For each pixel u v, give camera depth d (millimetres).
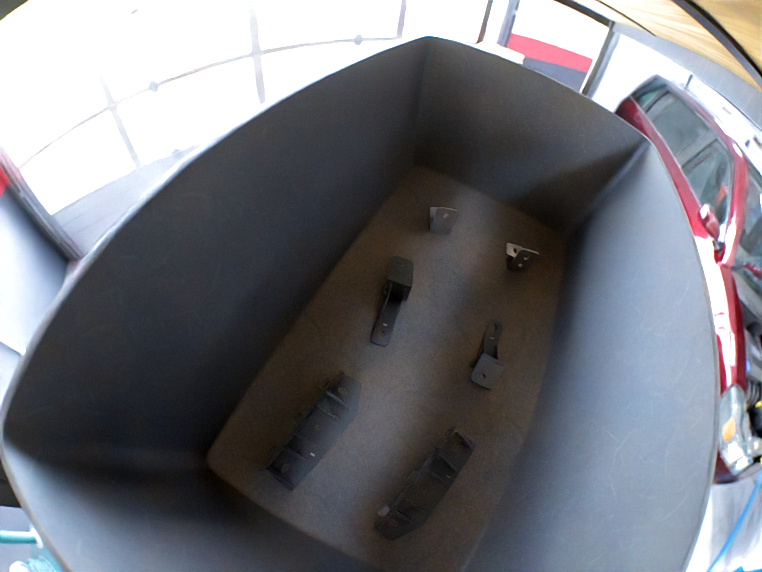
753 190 3320
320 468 344
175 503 188
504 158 568
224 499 262
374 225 568
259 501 305
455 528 308
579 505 202
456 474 349
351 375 419
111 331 164
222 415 343
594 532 158
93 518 87
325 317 462
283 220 333
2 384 610
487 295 511
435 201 620
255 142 242
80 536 62
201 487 253
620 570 99
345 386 405
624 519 139
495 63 438
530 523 245
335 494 326
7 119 611
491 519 312
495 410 406
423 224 582
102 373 159
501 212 628
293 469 335
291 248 371
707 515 413
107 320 158
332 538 290
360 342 446
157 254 191
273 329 401
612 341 312
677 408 160
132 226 161
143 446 212
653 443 166
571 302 470
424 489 339
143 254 178
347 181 433
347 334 451
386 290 481
